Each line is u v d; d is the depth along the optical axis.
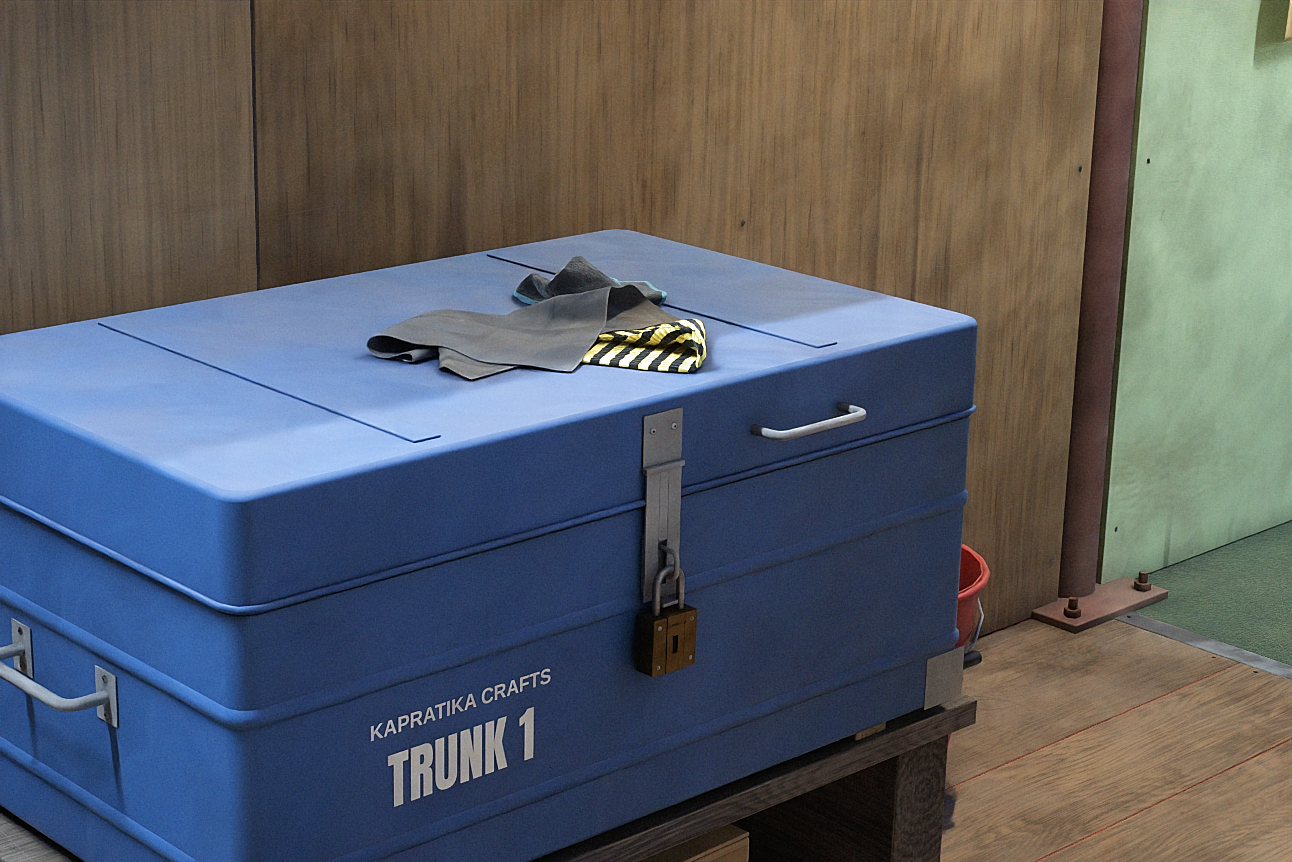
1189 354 3.223
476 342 1.924
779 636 1.983
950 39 2.739
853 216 2.696
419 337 1.909
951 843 2.496
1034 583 3.099
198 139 2.087
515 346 1.931
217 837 1.670
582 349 1.916
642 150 2.451
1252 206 3.245
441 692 1.739
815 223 2.655
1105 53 2.946
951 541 2.114
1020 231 2.910
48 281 2.019
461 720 1.759
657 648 1.851
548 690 1.813
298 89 2.146
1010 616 3.080
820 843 2.250
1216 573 3.290
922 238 2.787
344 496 1.633
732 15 2.494
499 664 1.772
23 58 1.956
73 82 1.992
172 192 2.082
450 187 2.291
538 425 1.746
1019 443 3.007
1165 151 3.078
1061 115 2.912
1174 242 3.139
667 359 1.905
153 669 1.691
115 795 1.768
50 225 2.008
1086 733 2.770
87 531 1.720
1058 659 2.982
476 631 1.749
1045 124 2.895
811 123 2.614
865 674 2.069
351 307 2.057
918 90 2.722
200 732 1.661
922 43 2.708
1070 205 2.966
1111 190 3.000
